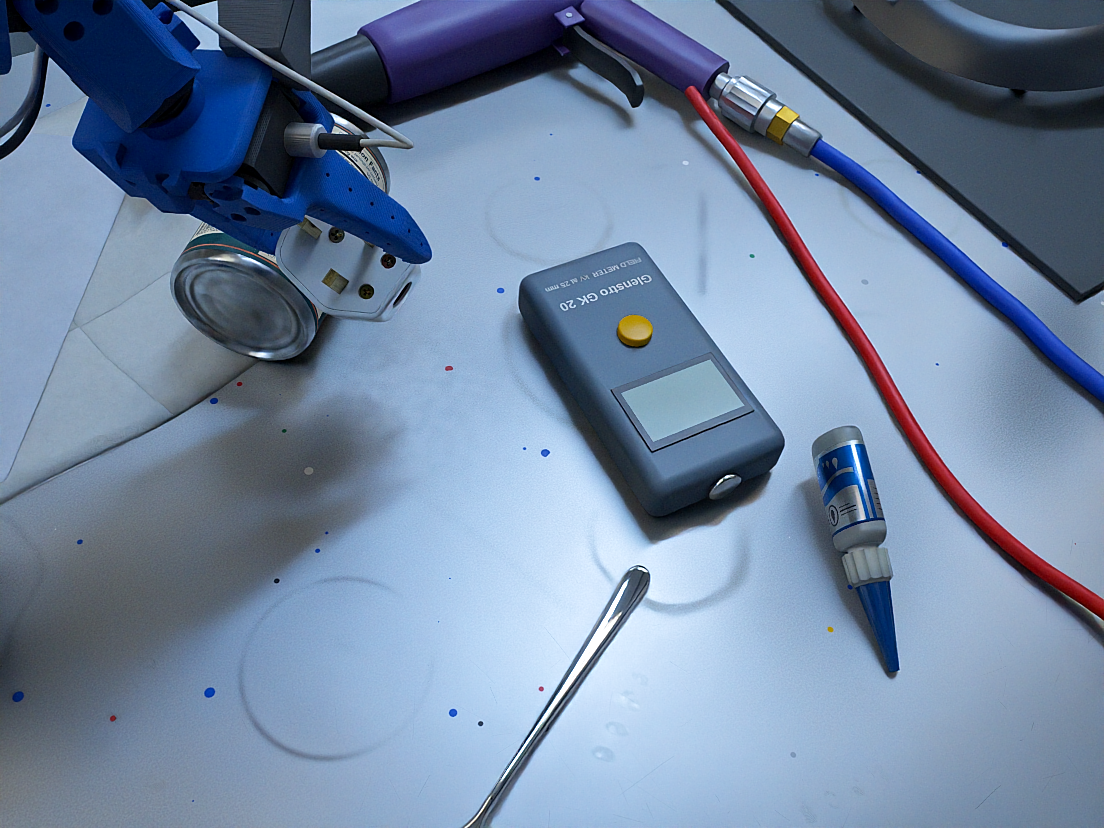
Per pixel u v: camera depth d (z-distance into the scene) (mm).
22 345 477
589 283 488
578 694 398
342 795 370
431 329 499
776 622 420
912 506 457
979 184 578
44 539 421
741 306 521
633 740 388
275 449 454
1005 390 500
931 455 466
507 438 465
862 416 485
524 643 408
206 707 385
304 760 376
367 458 454
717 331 510
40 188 537
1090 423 491
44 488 435
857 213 567
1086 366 499
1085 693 411
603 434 455
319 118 352
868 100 617
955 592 434
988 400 495
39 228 520
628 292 486
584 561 431
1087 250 552
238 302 455
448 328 500
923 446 469
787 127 580
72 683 388
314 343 490
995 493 464
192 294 457
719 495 443
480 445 462
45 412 457
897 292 534
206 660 396
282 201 340
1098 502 465
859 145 601
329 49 561
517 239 539
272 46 324
